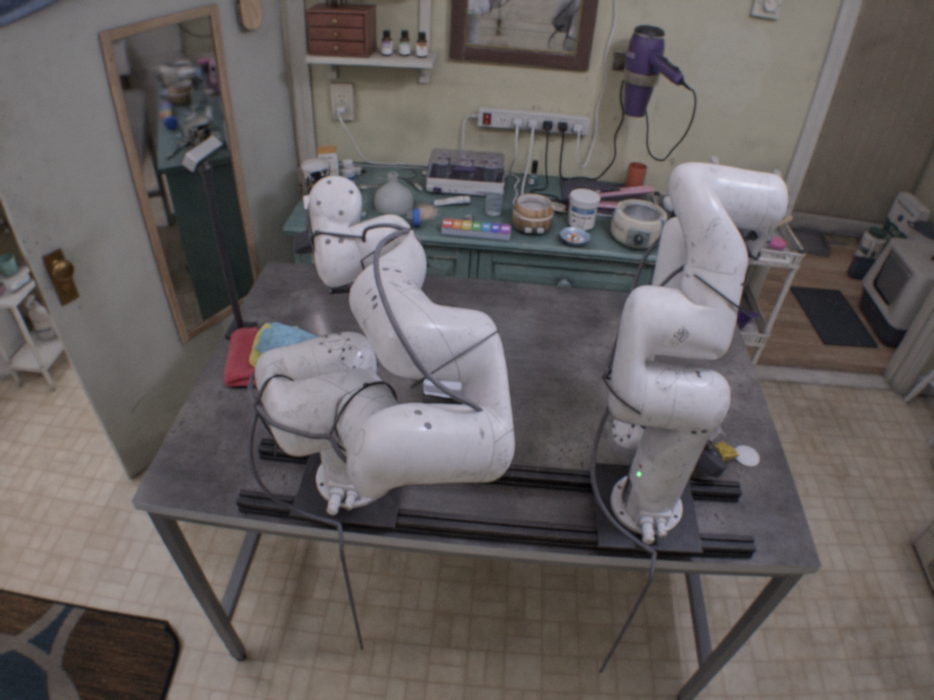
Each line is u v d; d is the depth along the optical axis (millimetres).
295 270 1616
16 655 1450
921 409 2429
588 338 1467
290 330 1333
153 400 1909
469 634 1654
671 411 851
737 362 1431
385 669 1563
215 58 1579
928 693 1509
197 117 1618
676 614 1721
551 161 1963
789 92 1745
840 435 2295
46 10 1160
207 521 1077
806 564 1021
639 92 1637
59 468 1963
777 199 823
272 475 1114
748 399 1337
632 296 851
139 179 1544
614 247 1660
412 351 634
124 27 1322
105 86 1363
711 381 853
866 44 2831
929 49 2793
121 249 1599
